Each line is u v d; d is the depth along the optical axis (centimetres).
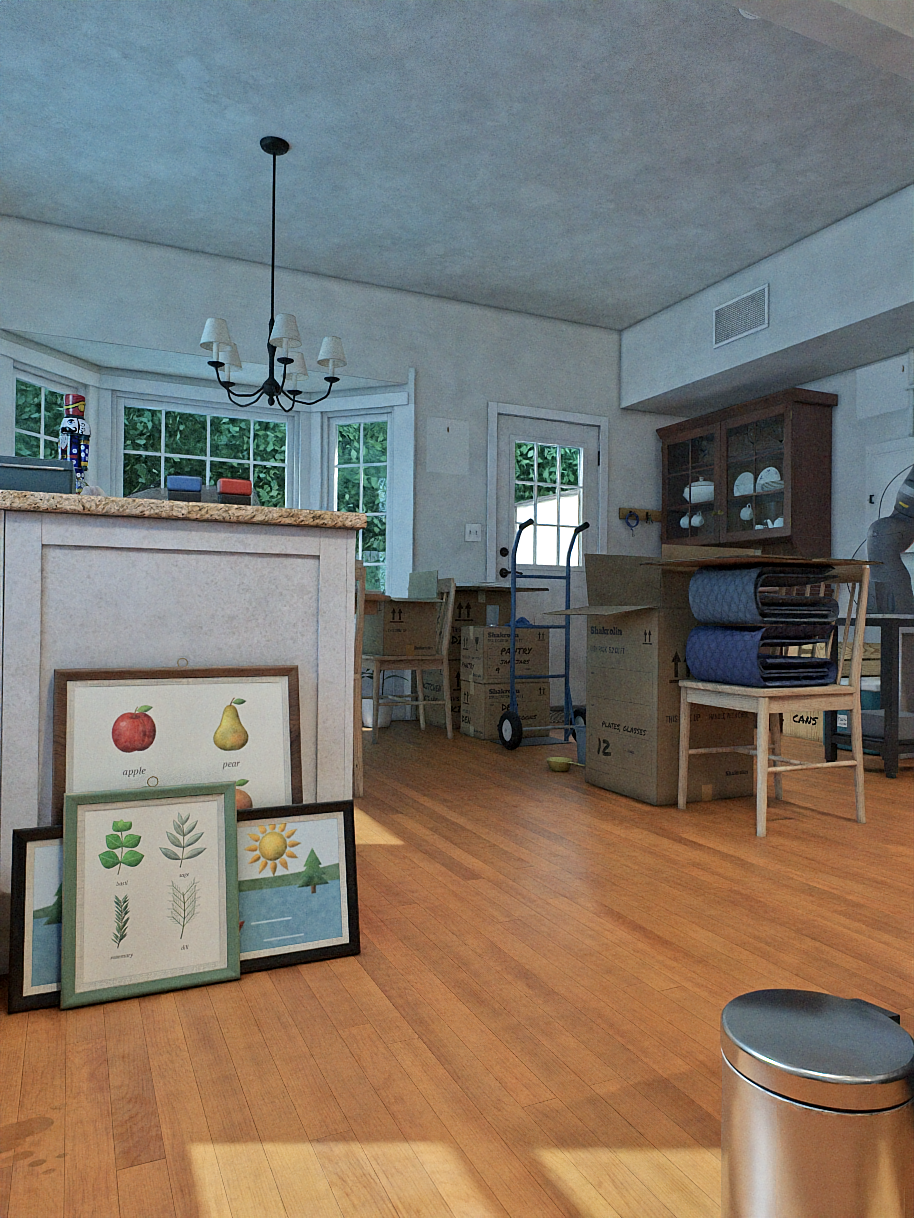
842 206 417.1
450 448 546.1
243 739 167.9
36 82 325.8
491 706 450.5
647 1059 128.3
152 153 375.6
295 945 162.1
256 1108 114.6
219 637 170.5
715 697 280.7
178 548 166.4
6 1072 122.8
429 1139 108.3
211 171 390.4
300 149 371.0
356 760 309.2
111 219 439.6
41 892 146.1
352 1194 97.9
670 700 301.1
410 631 443.2
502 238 456.8
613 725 322.7
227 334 347.1
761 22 288.5
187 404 528.8
